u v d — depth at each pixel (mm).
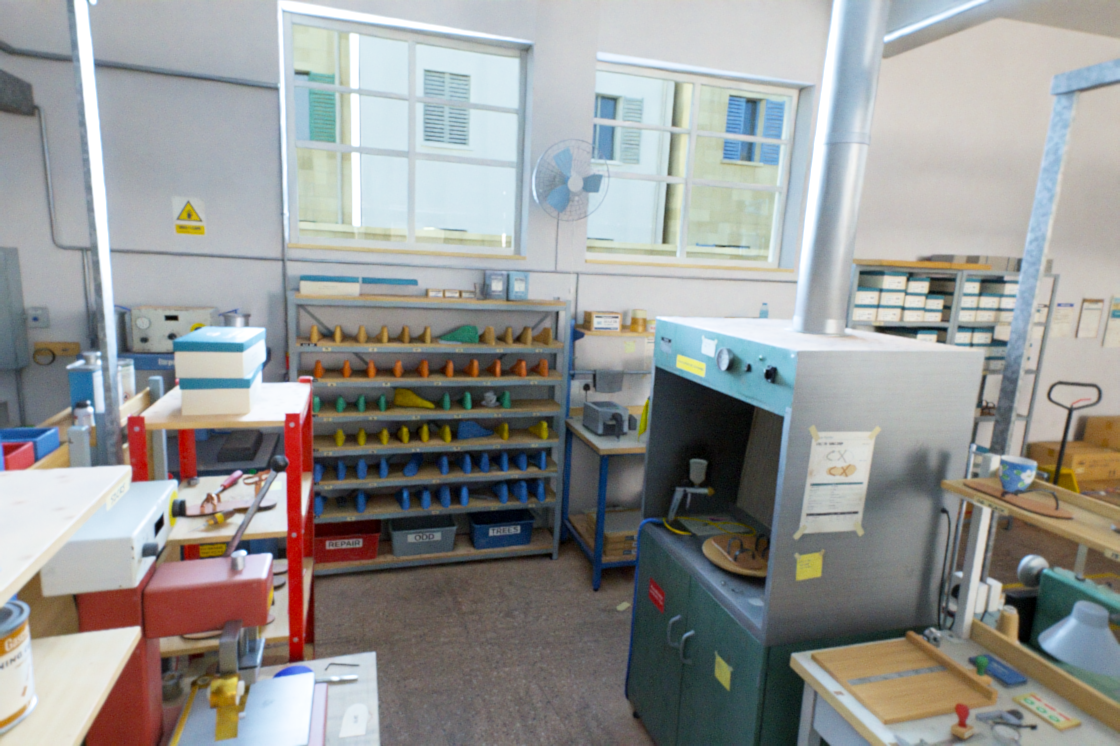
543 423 4046
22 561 706
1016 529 5188
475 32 3765
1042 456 5505
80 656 978
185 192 3491
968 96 4848
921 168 4848
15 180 3276
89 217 1472
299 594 1855
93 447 1651
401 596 3692
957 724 1535
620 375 4266
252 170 3563
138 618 1292
